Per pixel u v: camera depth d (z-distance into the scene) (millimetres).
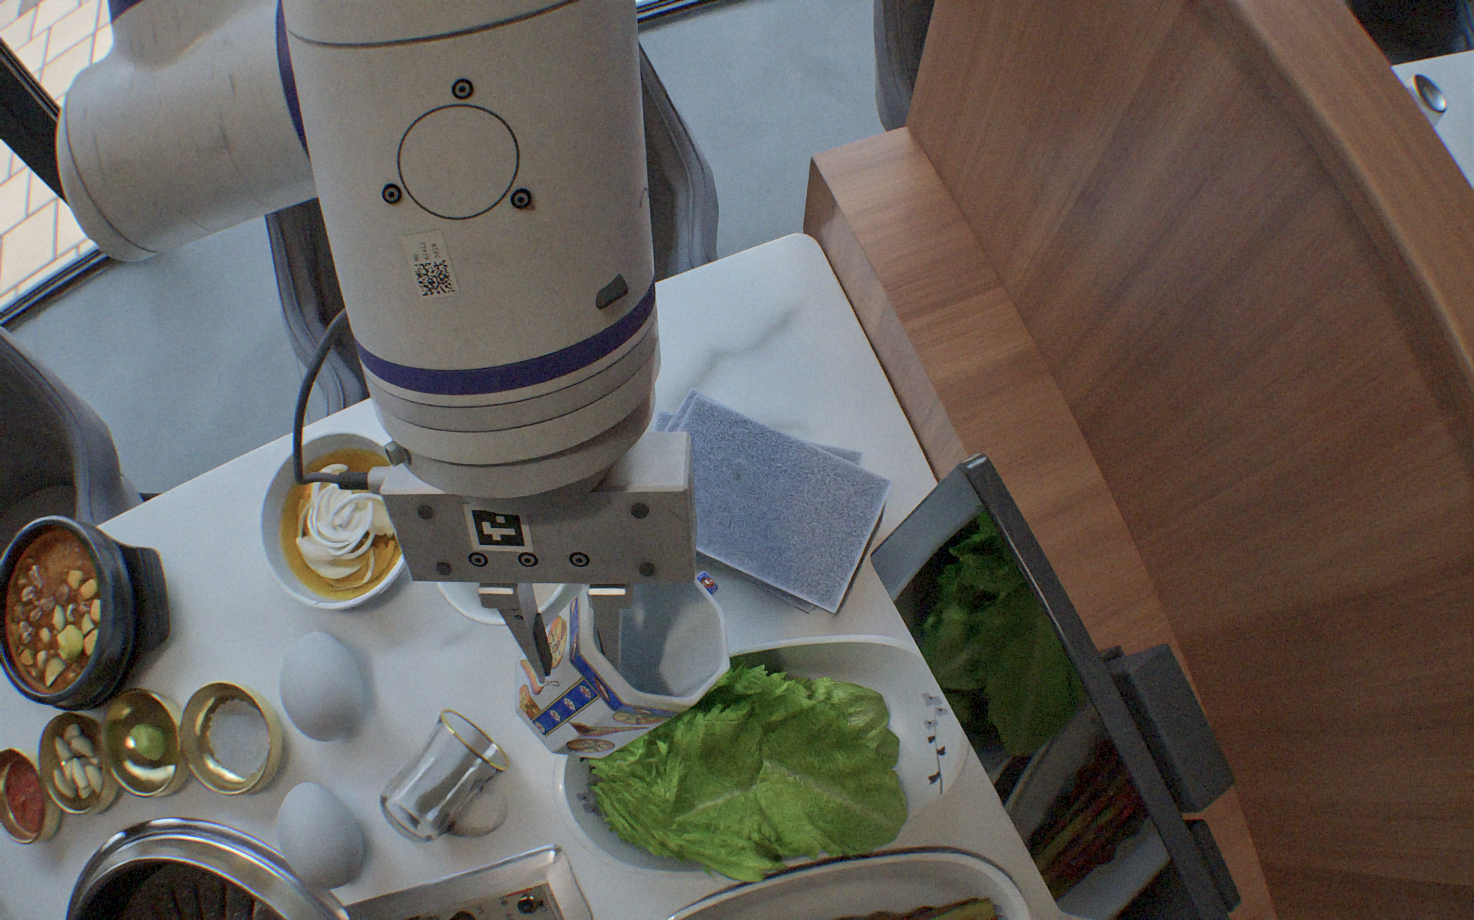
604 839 555
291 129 299
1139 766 337
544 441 266
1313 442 357
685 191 922
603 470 318
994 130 543
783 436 640
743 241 1546
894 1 879
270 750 571
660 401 683
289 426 1451
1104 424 557
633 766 530
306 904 557
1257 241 349
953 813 593
